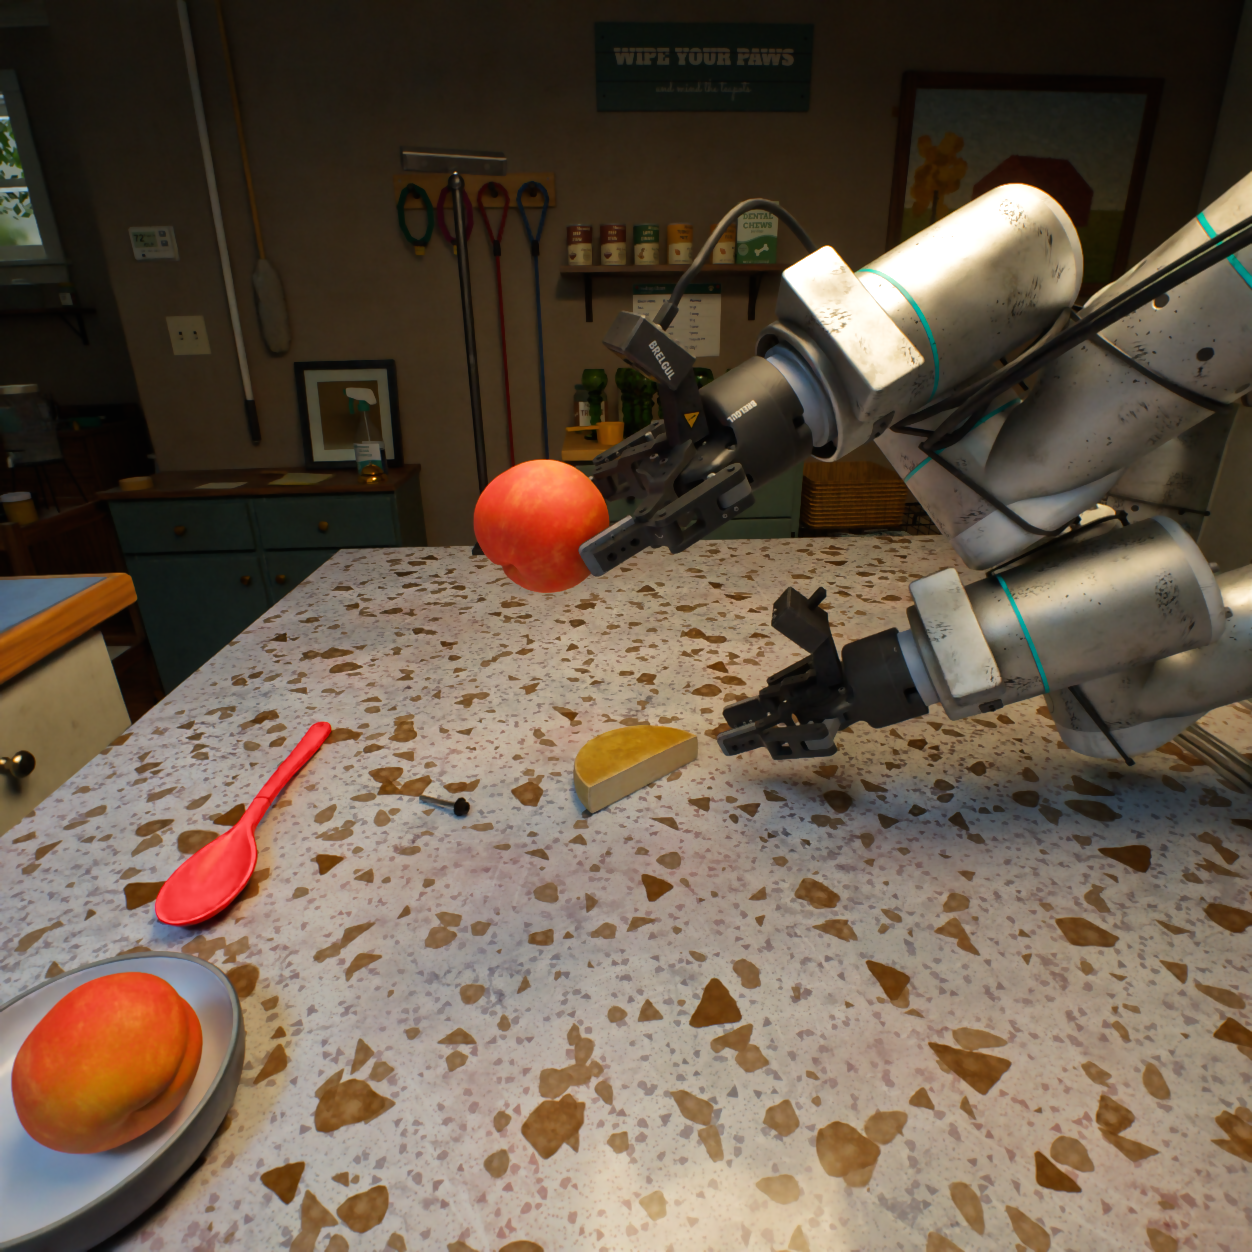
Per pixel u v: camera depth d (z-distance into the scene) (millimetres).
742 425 424
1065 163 2116
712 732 761
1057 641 490
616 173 2083
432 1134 379
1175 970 467
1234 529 2076
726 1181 356
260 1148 372
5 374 3106
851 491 2101
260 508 2068
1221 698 557
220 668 924
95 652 884
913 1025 435
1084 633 483
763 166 2094
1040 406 464
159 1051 353
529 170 2068
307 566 2143
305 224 2091
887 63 2007
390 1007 453
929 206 2146
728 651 951
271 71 1940
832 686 594
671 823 621
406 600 1151
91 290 2998
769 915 521
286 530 2097
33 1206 338
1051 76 2017
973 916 516
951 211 2154
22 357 3083
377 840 605
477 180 2056
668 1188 353
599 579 1234
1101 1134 371
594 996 459
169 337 2190
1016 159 2106
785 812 633
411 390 2290
